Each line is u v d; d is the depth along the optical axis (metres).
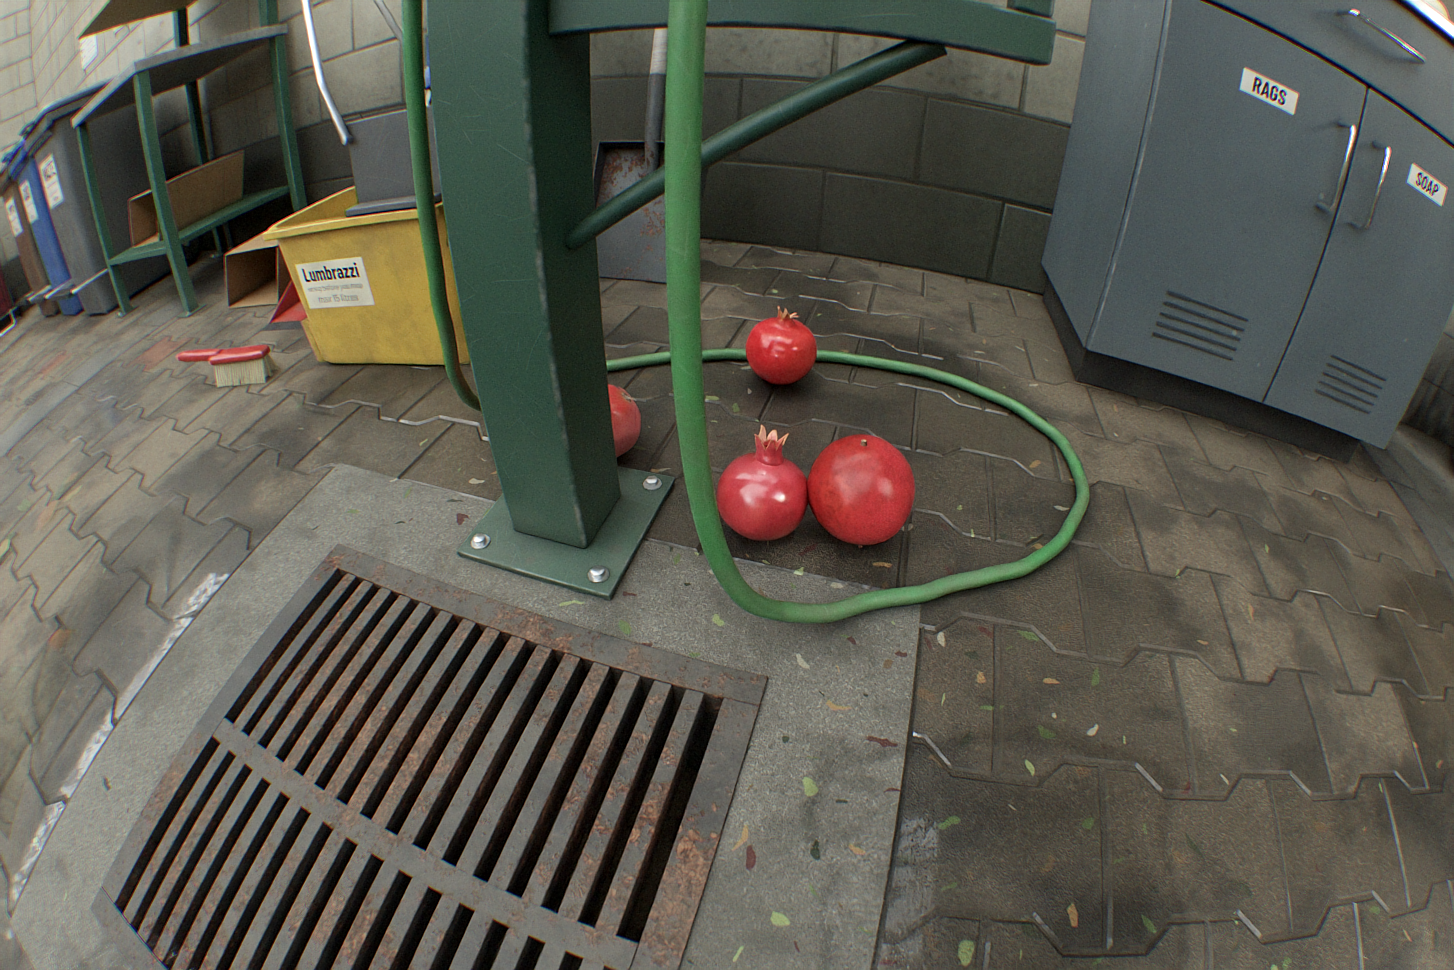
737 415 0.795
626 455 0.717
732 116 1.177
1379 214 0.537
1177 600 0.578
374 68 1.186
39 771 0.254
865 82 0.310
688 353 0.312
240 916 0.259
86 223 1.032
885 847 0.387
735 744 0.445
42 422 0.736
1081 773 0.429
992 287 1.270
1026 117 1.031
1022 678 0.504
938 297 1.182
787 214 1.296
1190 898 0.331
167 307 1.225
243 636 0.456
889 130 1.125
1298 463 0.831
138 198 1.049
